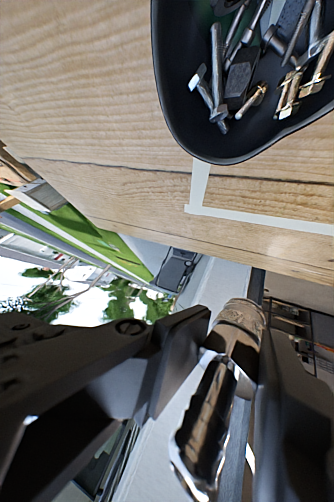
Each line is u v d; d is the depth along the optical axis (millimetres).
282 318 2882
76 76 162
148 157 229
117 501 293
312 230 254
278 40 94
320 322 2741
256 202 239
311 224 242
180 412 356
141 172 265
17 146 320
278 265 423
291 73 100
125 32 122
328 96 95
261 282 630
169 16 87
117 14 115
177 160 217
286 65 106
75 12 121
